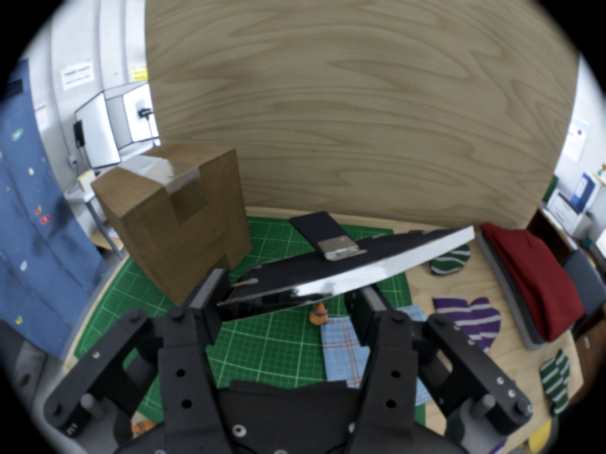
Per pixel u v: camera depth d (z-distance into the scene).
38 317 0.383
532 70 0.129
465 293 0.299
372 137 0.367
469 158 0.340
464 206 0.423
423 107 0.300
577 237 0.496
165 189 0.179
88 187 0.751
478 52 0.178
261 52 0.275
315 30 0.237
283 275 0.121
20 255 0.313
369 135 0.365
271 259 0.367
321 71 0.294
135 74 1.215
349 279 0.087
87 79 0.685
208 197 0.241
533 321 0.176
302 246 0.394
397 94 0.297
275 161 0.434
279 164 0.438
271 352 0.240
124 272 0.318
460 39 0.176
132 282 0.302
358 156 0.400
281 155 0.423
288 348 0.245
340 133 0.373
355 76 0.290
